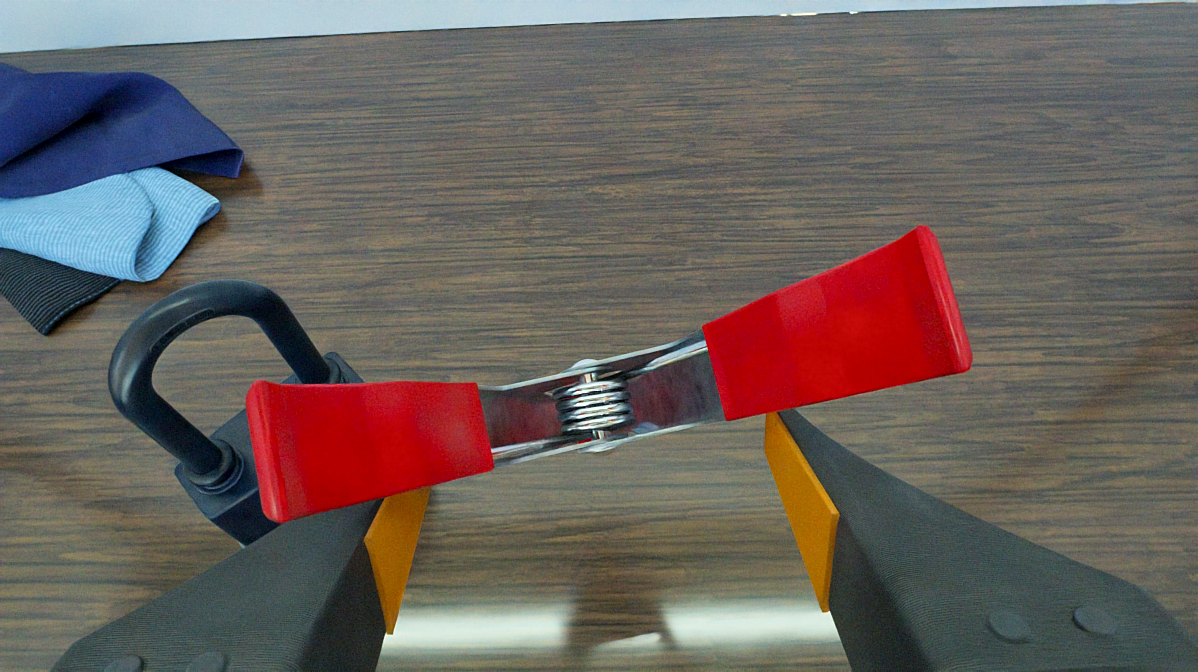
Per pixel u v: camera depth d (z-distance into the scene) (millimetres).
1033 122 389
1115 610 85
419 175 385
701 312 328
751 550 268
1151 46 421
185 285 349
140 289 349
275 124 413
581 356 318
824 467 121
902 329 106
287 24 451
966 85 408
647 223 359
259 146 403
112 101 415
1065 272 333
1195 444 284
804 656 248
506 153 391
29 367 327
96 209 357
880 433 292
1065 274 332
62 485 294
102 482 294
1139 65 412
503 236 358
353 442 110
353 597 104
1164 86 401
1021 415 294
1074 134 383
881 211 358
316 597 96
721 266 343
